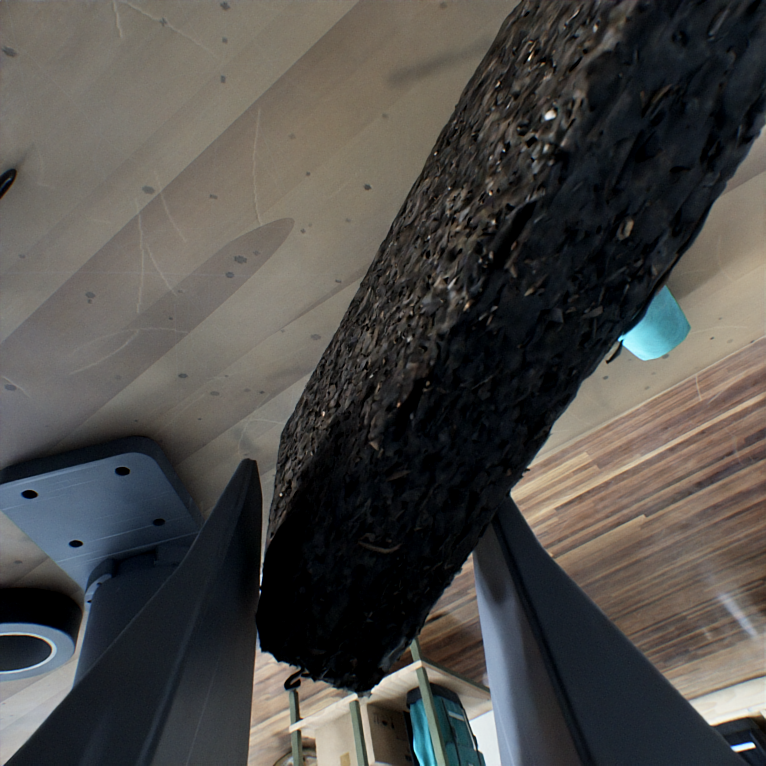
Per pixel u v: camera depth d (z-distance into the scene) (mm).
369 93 179
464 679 2402
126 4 154
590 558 2196
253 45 165
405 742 2343
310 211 200
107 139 174
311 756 2893
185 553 289
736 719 3398
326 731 2338
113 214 189
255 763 2927
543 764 80
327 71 173
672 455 1851
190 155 181
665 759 66
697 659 3103
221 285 212
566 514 1968
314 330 232
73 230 190
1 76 160
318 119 181
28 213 184
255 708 2515
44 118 168
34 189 180
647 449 1806
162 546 287
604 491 1917
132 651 80
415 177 199
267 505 299
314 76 173
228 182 188
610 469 1841
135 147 177
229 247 203
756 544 2357
